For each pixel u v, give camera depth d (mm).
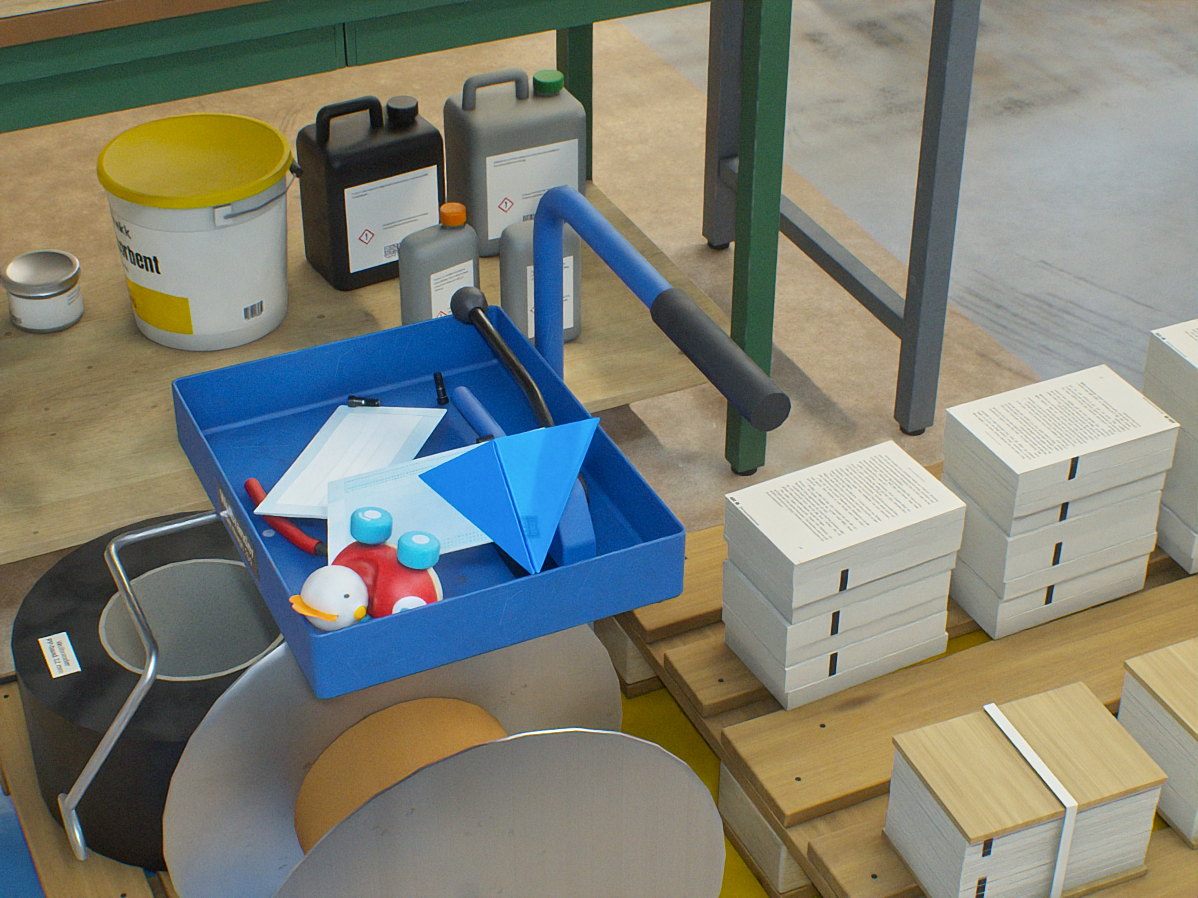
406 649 1475
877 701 2304
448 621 1478
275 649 1754
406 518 1574
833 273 3233
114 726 1584
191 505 2661
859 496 2269
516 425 1749
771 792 2187
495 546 1605
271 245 2919
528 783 1676
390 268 3108
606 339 2988
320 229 3068
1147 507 2389
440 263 2854
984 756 2036
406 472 1605
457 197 3177
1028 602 2385
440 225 2877
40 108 2339
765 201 2798
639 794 1741
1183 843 2127
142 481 2698
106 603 2319
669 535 1564
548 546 1520
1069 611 2427
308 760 1829
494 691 1882
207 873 1848
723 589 2346
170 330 2941
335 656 1450
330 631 1439
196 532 2427
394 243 3089
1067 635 2398
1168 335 2434
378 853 1644
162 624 2408
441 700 1853
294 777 1832
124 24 2240
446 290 2883
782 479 2295
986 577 2377
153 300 2920
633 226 3262
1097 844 2039
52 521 2626
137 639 2387
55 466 2725
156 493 2677
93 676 2218
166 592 2388
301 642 1468
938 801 1993
